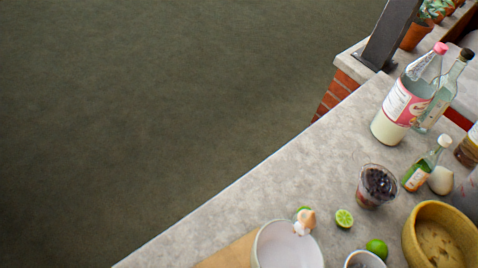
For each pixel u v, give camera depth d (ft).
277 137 6.582
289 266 1.943
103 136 5.570
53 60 6.672
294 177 2.561
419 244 2.243
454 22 6.526
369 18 12.239
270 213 2.258
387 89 3.848
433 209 2.424
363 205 2.432
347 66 4.315
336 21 11.373
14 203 4.238
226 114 6.760
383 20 4.206
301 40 9.821
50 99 5.869
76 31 7.609
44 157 4.933
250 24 9.845
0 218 4.024
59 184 4.660
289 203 2.358
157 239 1.923
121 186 4.925
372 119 3.351
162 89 6.869
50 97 5.905
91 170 4.997
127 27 8.252
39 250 3.867
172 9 9.449
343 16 11.825
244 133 6.464
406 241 2.175
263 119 6.897
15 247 3.806
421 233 2.323
